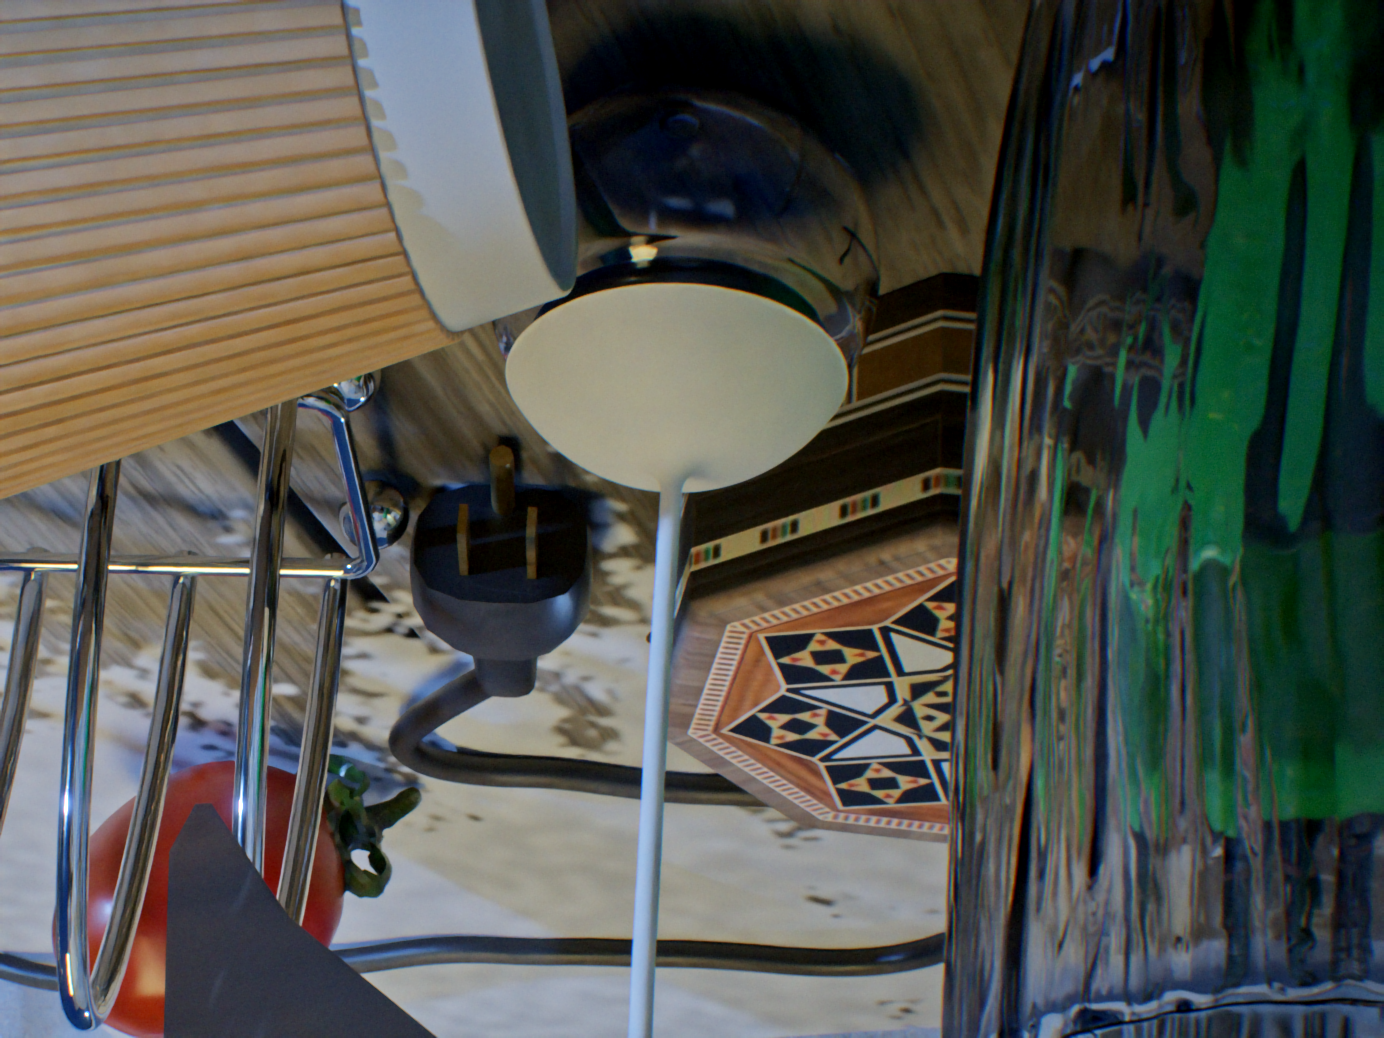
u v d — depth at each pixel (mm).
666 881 768
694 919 787
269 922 250
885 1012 830
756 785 598
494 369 571
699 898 775
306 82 394
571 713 692
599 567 633
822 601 531
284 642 676
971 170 504
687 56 486
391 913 804
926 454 516
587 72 492
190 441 605
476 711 695
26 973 848
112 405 424
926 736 572
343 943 825
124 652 688
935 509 510
